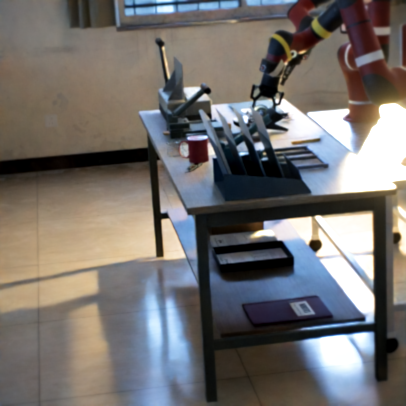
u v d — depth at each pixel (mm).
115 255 5622
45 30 7233
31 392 4104
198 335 4540
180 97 5043
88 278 5304
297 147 4394
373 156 4403
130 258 5561
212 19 7440
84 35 7282
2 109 7334
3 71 7265
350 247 5526
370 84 4065
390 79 4062
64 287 5200
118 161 7549
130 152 7544
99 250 5717
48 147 7453
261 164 3751
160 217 5494
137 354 4387
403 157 4269
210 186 3940
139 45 7357
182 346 4439
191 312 4794
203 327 3850
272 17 7424
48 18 7215
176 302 4922
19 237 6023
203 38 7411
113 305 4932
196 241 3763
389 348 4250
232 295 4266
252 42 7470
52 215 6408
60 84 7347
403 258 5318
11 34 7207
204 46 7427
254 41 7471
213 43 7431
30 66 7283
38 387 4142
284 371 4153
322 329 3933
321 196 3750
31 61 7275
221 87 7524
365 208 3829
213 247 4736
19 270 5480
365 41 4046
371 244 5553
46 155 7466
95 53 7326
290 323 3958
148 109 7487
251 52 7488
